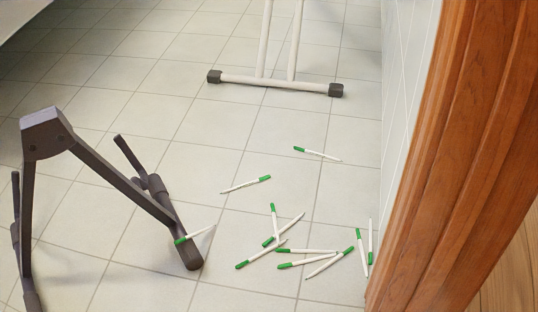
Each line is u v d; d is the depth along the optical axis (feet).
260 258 3.044
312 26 5.618
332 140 3.968
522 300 2.672
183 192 3.498
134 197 2.721
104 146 3.898
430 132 1.650
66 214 3.293
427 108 1.675
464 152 1.637
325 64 4.922
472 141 1.596
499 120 1.465
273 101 4.397
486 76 1.410
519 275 2.841
